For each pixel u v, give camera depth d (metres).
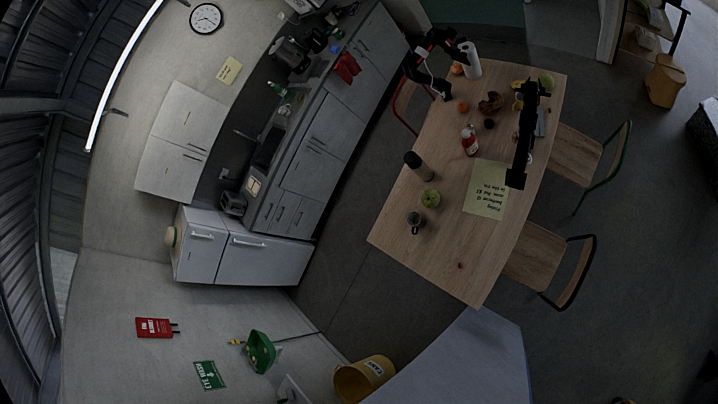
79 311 0.664
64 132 0.825
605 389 0.743
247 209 1.989
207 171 1.935
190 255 1.514
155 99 1.325
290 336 2.001
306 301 2.510
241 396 1.088
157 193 1.415
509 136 1.058
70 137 0.896
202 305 1.700
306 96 1.902
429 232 1.192
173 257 1.579
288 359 1.686
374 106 2.442
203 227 1.549
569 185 1.367
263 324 1.962
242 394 1.109
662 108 0.833
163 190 1.449
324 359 1.903
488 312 1.407
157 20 1.013
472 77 1.222
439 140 1.284
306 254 2.508
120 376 0.598
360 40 1.887
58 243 0.938
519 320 1.356
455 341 0.789
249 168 2.167
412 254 1.213
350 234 2.395
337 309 2.253
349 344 2.071
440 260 1.122
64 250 1.017
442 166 1.238
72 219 1.078
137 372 0.720
